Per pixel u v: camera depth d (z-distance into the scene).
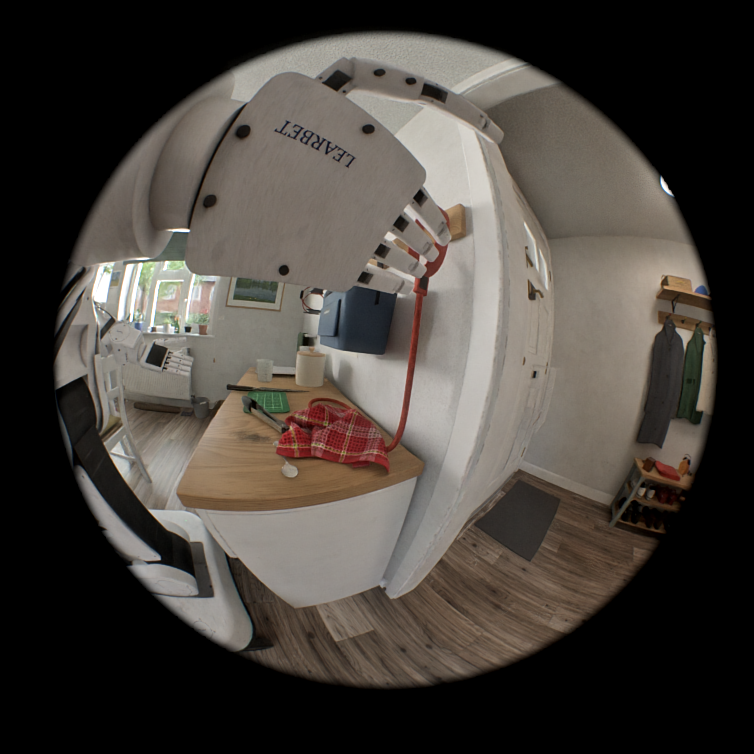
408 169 0.052
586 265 0.815
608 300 0.694
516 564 0.381
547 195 0.616
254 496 0.157
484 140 0.175
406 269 0.127
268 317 1.869
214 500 0.122
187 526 0.184
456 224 0.267
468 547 0.588
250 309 1.735
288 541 0.189
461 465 0.246
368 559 0.305
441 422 0.312
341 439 0.314
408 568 0.291
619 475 0.432
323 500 0.207
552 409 1.143
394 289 0.142
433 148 0.310
